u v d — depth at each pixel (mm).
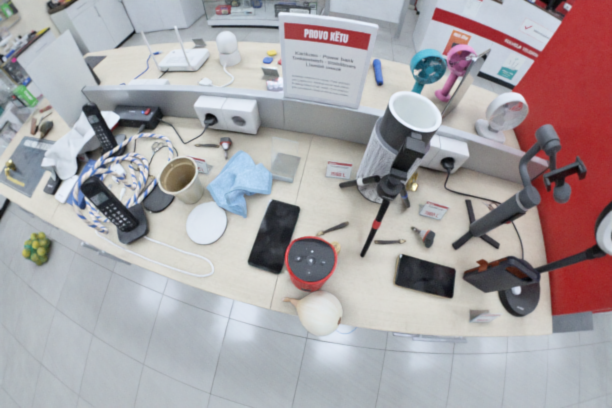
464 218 520
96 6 1927
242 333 1159
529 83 590
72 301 1133
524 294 410
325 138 617
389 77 757
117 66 821
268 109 568
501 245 487
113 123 593
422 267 458
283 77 480
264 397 1004
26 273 1164
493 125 619
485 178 577
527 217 523
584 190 374
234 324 1179
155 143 606
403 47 2503
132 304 1180
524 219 520
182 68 750
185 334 1133
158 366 1031
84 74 625
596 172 341
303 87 495
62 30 1790
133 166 569
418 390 1012
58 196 506
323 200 535
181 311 1191
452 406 948
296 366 1089
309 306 369
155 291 1232
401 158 338
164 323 1150
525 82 611
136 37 2726
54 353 947
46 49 426
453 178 572
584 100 371
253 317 1202
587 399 791
